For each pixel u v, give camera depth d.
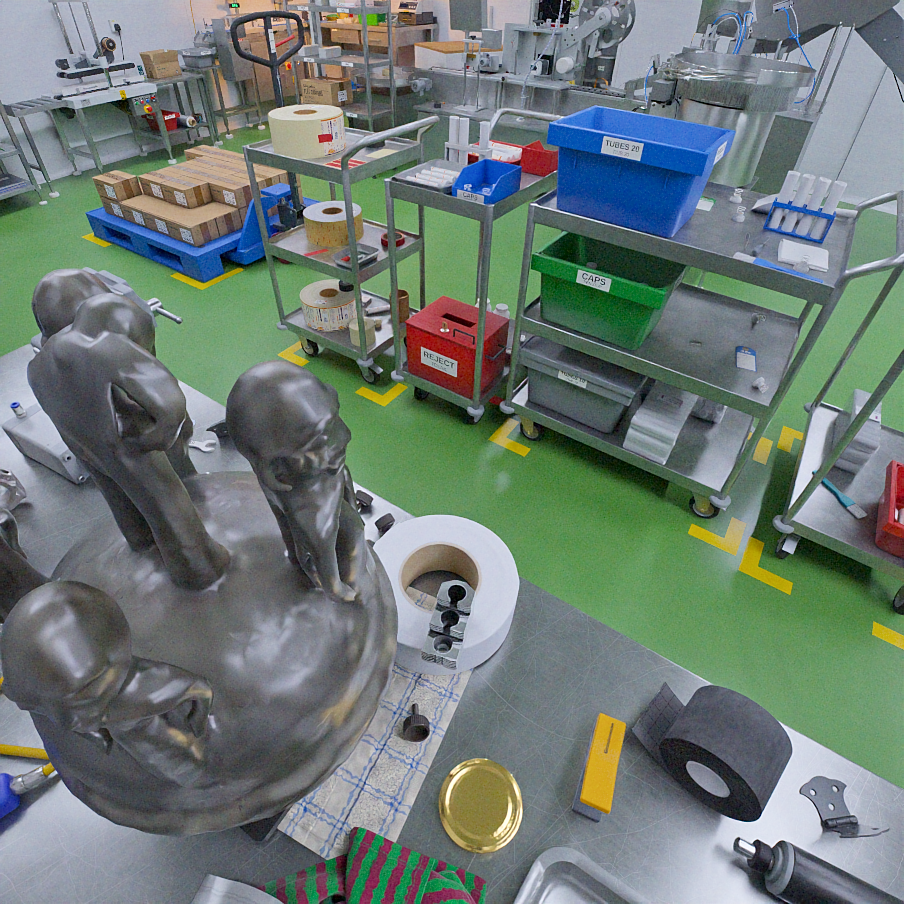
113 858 0.390
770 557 1.658
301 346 2.455
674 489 1.861
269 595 0.317
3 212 3.688
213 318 2.625
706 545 1.689
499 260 3.157
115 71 4.279
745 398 1.390
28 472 0.680
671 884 0.387
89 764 0.280
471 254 3.209
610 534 1.715
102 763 0.278
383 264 1.950
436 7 5.189
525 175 1.663
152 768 0.255
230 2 4.800
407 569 0.544
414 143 1.866
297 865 0.393
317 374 2.302
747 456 1.482
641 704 0.487
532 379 1.848
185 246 2.892
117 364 0.217
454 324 1.878
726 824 0.416
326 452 0.250
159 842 0.399
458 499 1.809
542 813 0.423
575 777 0.442
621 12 3.277
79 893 0.372
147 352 0.227
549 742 0.463
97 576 0.314
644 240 1.305
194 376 2.277
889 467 1.561
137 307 0.235
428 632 0.453
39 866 0.382
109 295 0.228
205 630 0.296
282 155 1.715
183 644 0.290
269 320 2.617
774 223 1.387
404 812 0.418
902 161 3.870
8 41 3.602
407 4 4.985
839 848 0.402
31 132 3.977
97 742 0.242
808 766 0.447
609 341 1.591
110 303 0.225
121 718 0.215
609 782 0.412
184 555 0.283
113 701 0.215
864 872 0.389
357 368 2.339
